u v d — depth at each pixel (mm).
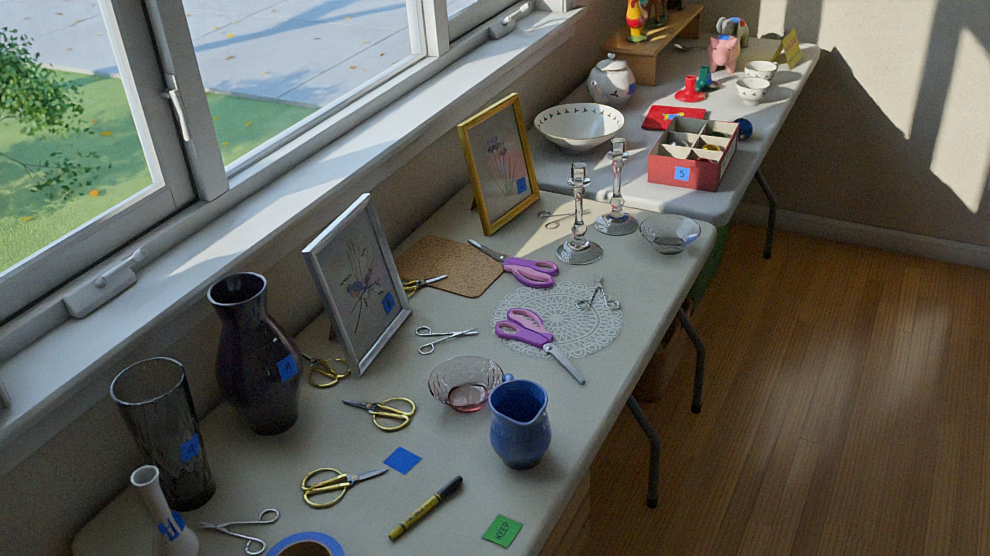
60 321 1217
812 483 2130
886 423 2288
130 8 1243
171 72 1313
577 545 1941
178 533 1076
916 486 2096
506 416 1173
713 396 2426
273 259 1468
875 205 2955
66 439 1168
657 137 2178
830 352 2556
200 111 1374
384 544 1141
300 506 1206
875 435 2254
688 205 1871
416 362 1466
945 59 2602
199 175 1413
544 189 2016
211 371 1405
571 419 1324
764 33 2829
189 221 1404
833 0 2670
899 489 2092
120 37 1243
